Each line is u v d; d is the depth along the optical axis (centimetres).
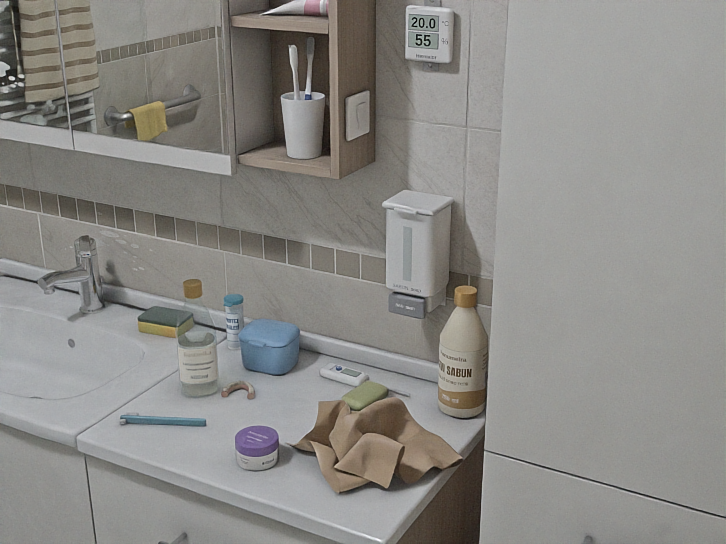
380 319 179.2
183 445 157.0
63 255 215.5
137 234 202.3
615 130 110.8
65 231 212.6
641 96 108.1
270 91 171.9
